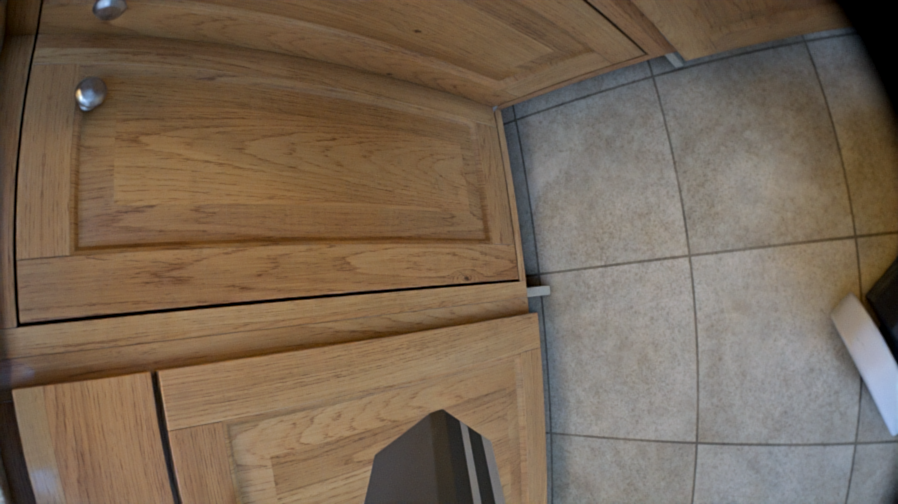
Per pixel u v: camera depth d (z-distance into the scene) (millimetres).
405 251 655
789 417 550
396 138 661
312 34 514
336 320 583
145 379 420
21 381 359
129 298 434
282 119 551
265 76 537
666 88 665
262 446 494
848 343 364
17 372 357
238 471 479
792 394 547
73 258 399
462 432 92
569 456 888
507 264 791
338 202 595
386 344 599
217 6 428
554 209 877
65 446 364
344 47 557
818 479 496
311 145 575
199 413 451
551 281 898
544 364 925
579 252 846
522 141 912
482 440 95
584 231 833
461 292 718
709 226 648
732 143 593
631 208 756
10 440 345
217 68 498
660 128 690
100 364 411
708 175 637
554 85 711
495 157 796
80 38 393
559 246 877
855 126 411
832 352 490
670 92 661
